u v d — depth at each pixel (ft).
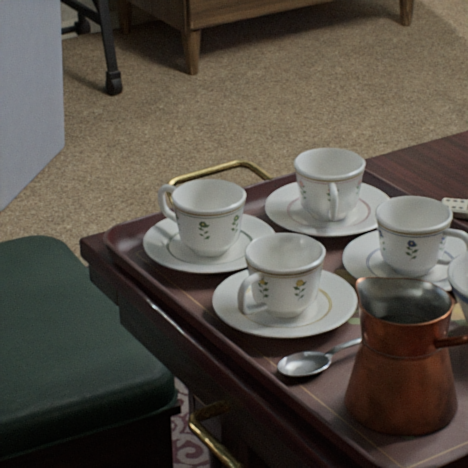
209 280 3.778
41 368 4.499
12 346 4.609
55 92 9.179
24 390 4.401
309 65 10.817
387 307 3.219
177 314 3.650
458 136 4.639
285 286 3.465
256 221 3.983
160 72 10.748
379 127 9.711
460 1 12.132
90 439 4.455
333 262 3.854
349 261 3.763
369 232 4.009
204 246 3.804
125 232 3.970
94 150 9.460
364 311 3.072
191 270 3.732
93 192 8.877
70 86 10.524
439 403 3.124
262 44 11.262
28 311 4.812
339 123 9.788
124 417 4.465
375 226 3.940
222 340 3.405
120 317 3.972
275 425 3.248
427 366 3.084
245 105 10.119
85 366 4.513
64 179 9.059
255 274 3.450
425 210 3.786
